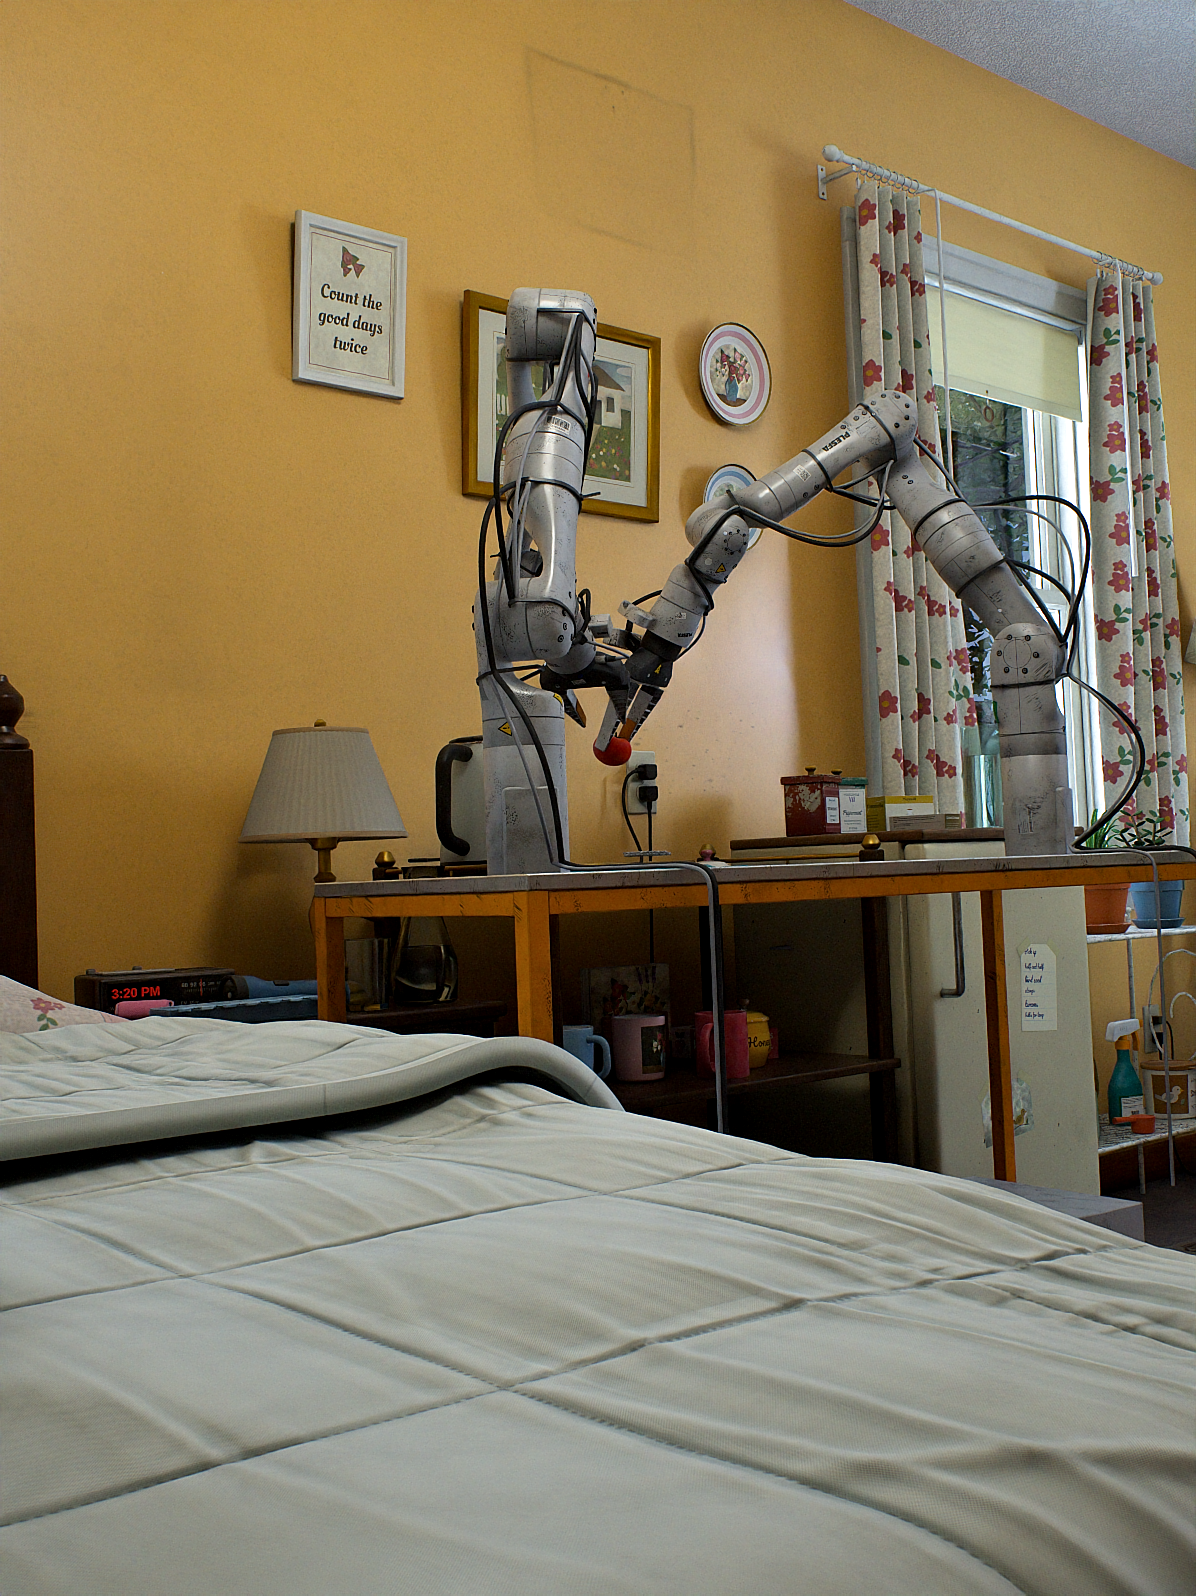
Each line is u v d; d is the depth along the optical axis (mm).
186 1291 714
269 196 2587
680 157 3193
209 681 2466
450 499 2780
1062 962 2970
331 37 2682
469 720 2776
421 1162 1010
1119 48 3807
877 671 3330
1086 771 4062
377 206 2720
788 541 3326
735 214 3284
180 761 2427
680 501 3134
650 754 3034
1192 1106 3688
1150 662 3958
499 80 2908
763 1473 478
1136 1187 3953
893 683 3324
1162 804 3996
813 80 3468
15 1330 636
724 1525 428
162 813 2403
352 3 2713
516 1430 521
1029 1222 845
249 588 2520
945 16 3633
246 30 2578
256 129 2579
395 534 2702
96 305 2386
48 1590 407
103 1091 1189
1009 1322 650
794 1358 584
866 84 3583
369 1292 692
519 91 2936
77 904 2311
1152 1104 3709
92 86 2404
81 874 2318
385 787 2377
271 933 2507
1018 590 2429
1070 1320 668
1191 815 4272
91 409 2371
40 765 2289
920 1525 439
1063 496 4126
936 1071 2718
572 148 3010
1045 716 2336
